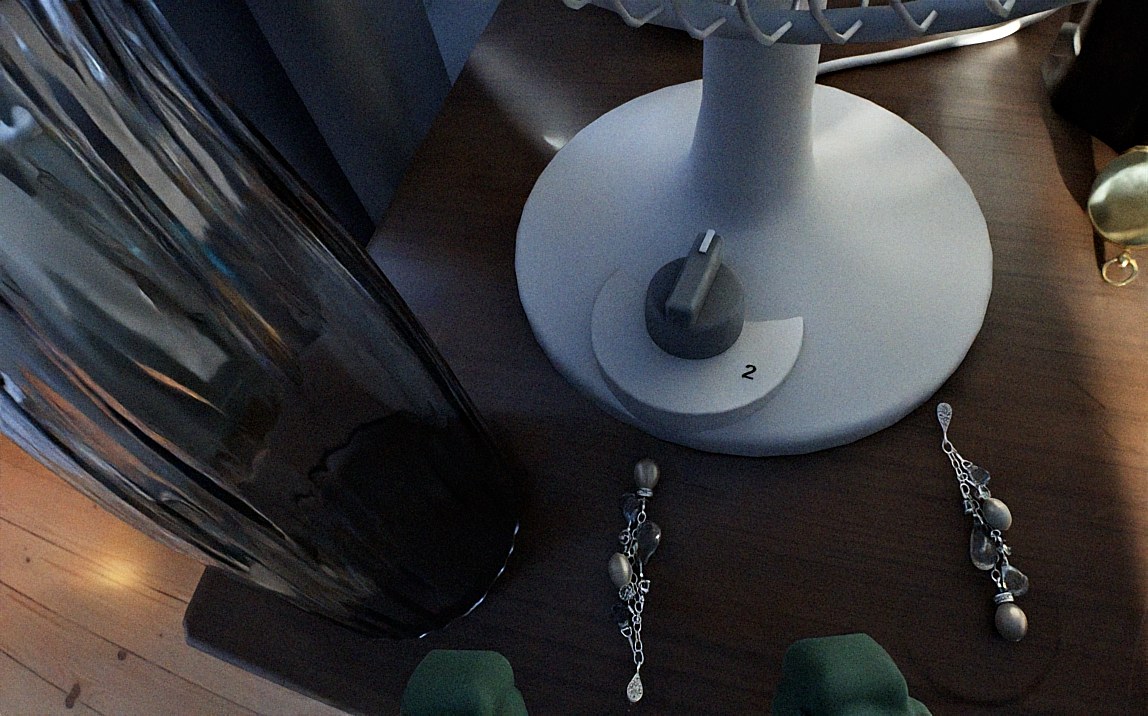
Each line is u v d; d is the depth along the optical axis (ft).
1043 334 0.696
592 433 0.734
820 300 0.666
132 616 3.650
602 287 0.730
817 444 0.652
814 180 0.692
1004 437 0.646
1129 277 0.686
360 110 1.156
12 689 3.513
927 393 0.648
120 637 3.592
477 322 0.845
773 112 0.589
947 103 0.905
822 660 0.287
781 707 0.296
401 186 1.010
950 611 0.574
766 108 0.586
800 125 0.616
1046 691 0.520
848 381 0.646
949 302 0.672
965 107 0.895
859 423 0.638
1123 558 0.561
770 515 0.653
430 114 1.432
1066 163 0.813
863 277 0.672
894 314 0.662
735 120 0.608
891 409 0.639
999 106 0.886
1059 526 0.590
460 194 0.977
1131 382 0.646
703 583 0.630
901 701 0.270
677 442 0.696
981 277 0.690
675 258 0.710
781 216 0.681
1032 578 0.572
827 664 0.283
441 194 0.984
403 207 0.984
